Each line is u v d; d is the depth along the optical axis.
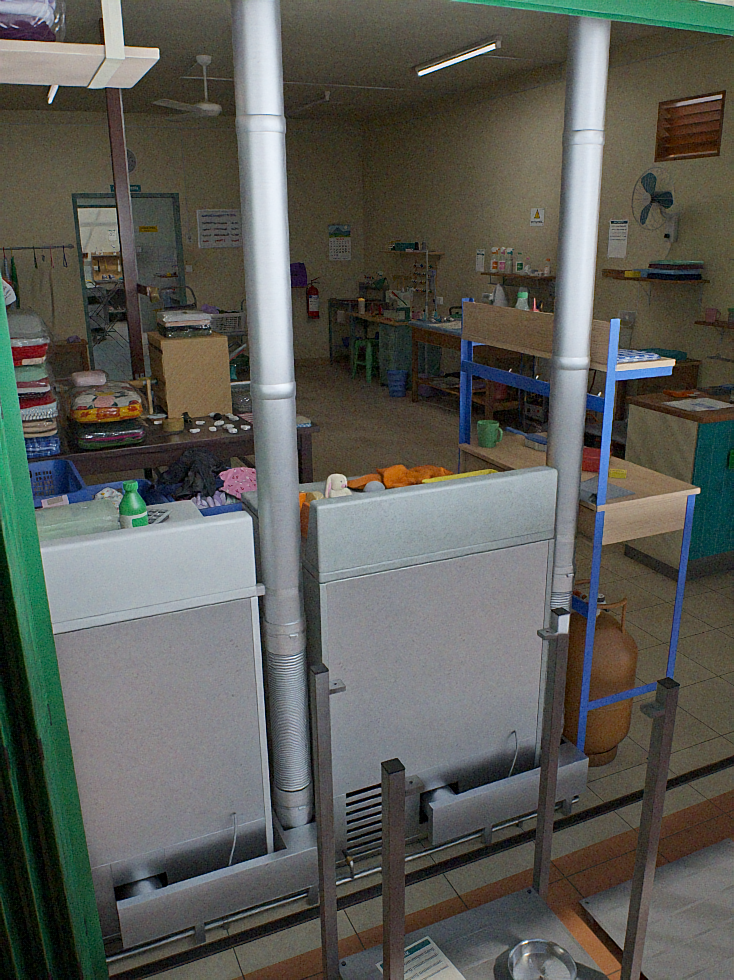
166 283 13.370
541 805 1.936
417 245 8.880
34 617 1.566
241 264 9.883
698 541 3.967
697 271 5.410
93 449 3.863
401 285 9.634
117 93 5.071
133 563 1.748
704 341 5.548
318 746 1.598
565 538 2.246
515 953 1.803
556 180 6.750
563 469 2.187
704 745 2.766
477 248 8.001
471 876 2.221
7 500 1.426
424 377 8.477
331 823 1.666
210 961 1.966
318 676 1.551
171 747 1.914
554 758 1.887
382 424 7.381
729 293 5.296
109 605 1.752
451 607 2.139
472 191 7.944
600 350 2.135
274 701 2.038
